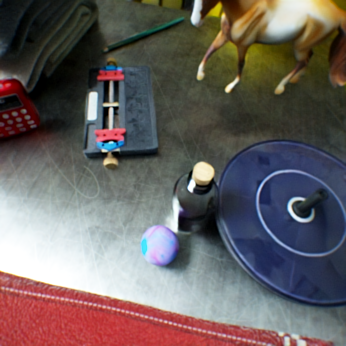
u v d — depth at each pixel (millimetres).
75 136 318
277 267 205
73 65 387
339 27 290
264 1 265
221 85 377
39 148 306
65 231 256
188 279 238
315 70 406
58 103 345
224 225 221
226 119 343
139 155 307
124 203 275
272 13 274
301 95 374
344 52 311
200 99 360
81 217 264
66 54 394
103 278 235
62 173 290
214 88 373
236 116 347
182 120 339
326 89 384
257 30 285
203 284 236
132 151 299
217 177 296
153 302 227
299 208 228
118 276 237
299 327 222
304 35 288
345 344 216
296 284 199
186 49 419
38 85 361
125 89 347
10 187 278
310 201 212
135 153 304
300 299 195
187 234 260
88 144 302
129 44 419
